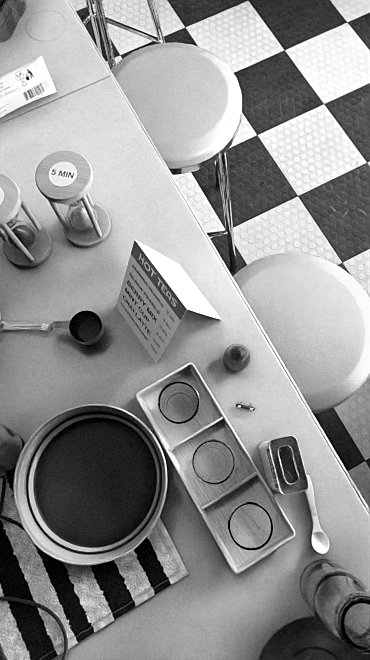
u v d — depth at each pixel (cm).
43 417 60.3
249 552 55.1
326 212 169.7
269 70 187.4
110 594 54.2
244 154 177.0
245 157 176.6
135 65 107.5
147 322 58.4
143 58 108.0
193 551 55.7
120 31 194.3
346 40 190.7
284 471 50.8
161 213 68.0
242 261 165.1
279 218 169.4
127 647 53.1
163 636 53.3
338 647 51.8
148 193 68.9
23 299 64.8
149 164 70.3
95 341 61.4
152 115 103.6
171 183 69.3
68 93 74.2
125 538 54.9
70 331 61.1
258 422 59.6
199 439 58.8
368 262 164.0
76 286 65.2
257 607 53.9
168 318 53.4
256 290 92.0
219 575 54.9
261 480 55.9
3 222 54.2
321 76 186.1
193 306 53.0
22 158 71.0
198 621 53.6
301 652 52.2
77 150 71.2
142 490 56.9
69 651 53.1
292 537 54.0
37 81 70.6
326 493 57.1
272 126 180.1
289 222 168.9
